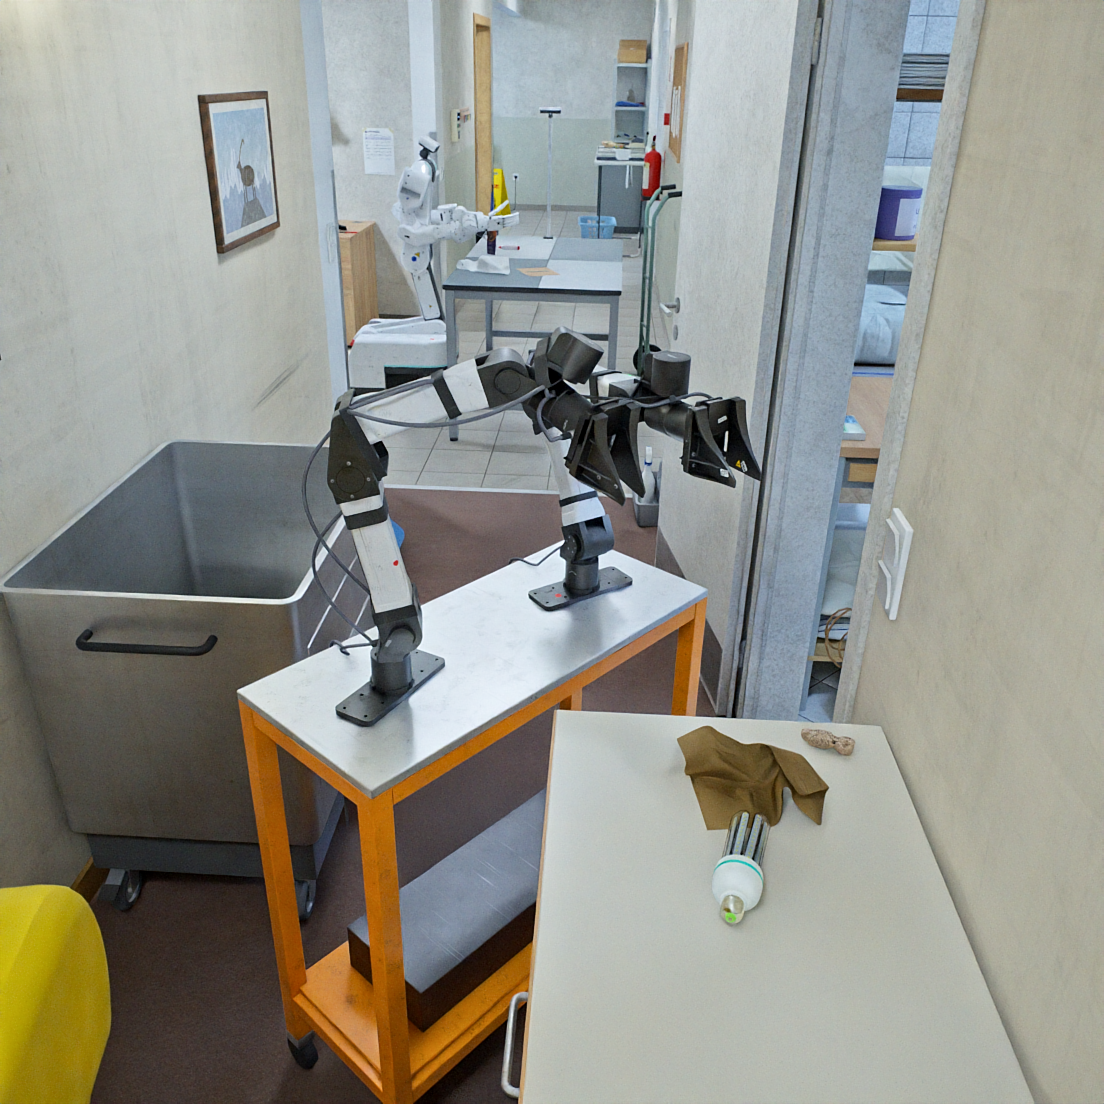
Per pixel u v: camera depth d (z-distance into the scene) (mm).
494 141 12802
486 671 1577
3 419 1865
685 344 3141
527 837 2010
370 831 1352
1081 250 951
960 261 1273
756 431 2536
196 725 1930
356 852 2404
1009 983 1042
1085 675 910
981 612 1157
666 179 7740
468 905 1844
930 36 3360
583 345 1298
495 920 1813
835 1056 993
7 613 1903
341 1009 1752
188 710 1914
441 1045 1692
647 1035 1010
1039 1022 971
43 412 1998
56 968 564
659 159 8043
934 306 1366
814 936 1130
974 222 1230
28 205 1917
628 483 1324
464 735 1428
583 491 1737
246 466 2545
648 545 3981
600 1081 963
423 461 4775
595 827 1285
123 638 1846
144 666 1873
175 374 2612
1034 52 1076
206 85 2735
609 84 12430
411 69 6219
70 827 2079
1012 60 1134
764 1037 1011
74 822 2065
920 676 1360
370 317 6937
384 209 6893
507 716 1492
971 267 1234
